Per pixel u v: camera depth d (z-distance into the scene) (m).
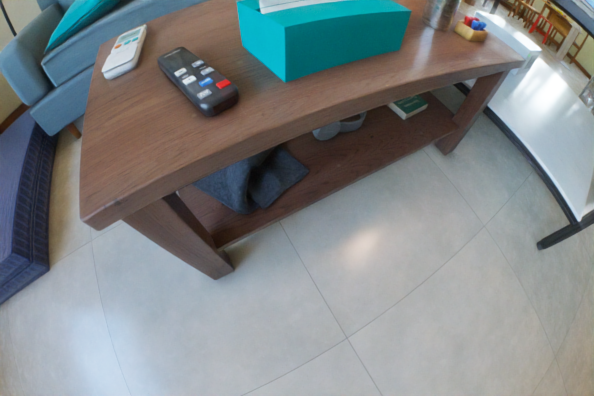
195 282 0.590
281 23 0.204
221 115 0.237
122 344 0.499
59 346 0.462
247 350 0.521
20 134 0.631
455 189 0.736
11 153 0.582
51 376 0.409
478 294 0.577
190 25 0.358
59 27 0.437
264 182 0.545
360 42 0.267
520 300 0.558
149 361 0.488
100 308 0.536
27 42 0.377
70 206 0.679
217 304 0.568
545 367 0.440
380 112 0.688
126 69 0.283
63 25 0.441
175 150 0.215
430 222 0.679
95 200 0.190
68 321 0.503
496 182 0.759
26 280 0.513
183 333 0.530
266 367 0.504
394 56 0.306
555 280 0.576
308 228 0.665
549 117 0.657
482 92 0.545
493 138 0.870
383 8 0.245
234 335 0.535
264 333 0.541
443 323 0.546
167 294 0.571
